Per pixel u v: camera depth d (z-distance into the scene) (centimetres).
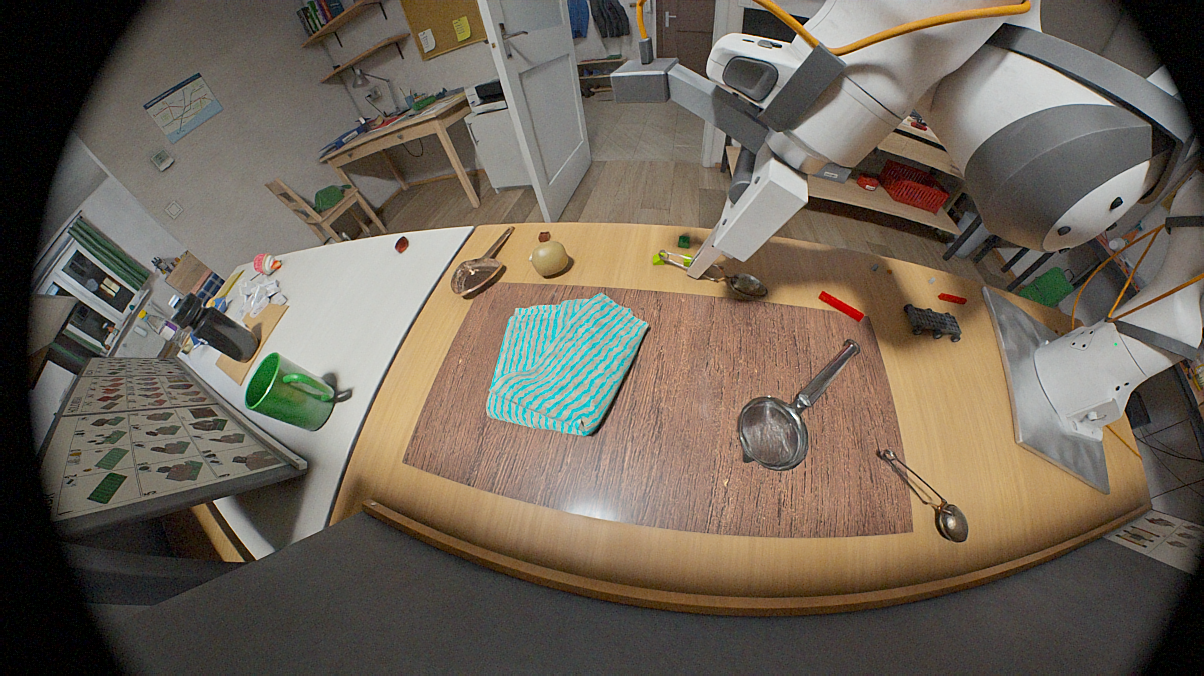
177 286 164.4
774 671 11.8
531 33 90.2
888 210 130.7
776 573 19.4
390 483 24.5
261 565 10.1
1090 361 15.0
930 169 139.1
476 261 39.4
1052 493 16.1
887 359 28.5
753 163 20.3
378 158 192.7
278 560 11.4
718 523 21.9
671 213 163.8
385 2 87.6
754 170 19.6
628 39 296.9
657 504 23.0
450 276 39.8
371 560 16.1
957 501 19.4
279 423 28.3
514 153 163.0
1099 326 14.0
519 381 25.4
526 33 80.4
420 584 15.7
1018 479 18.5
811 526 20.8
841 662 11.4
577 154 175.8
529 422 26.2
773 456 23.7
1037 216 6.4
